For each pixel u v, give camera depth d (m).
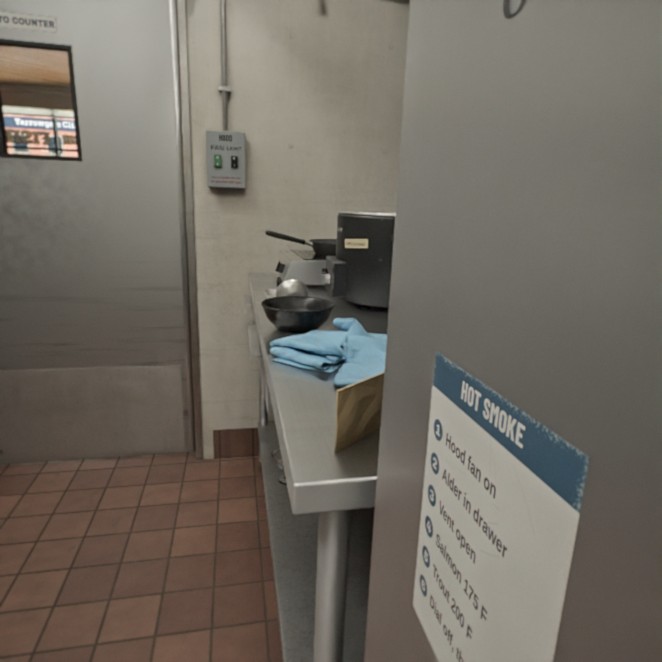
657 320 0.155
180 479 2.088
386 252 1.300
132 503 1.912
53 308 1.988
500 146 0.244
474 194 0.271
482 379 0.266
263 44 1.848
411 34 0.361
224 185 1.898
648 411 0.159
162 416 2.205
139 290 2.038
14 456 2.117
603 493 0.179
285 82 1.899
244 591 1.505
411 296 0.370
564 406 0.200
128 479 2.072
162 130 1.895
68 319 2.012
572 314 0.194
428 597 0.345
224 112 1.856
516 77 0.229
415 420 0.366
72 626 1.360
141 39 1.800
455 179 0.294
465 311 0.284
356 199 2.078
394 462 0.417
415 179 0.358
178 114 1.891
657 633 0.157
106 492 1.976
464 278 0.285
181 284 2.067
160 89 1.856
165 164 1.930
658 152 0.154
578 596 0.193
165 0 1.783
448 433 0.308
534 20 0.215
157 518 1.829
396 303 0.405
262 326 1.162
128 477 2.087
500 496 0.248
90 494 1.959
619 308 0.170
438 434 0.324
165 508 1.890
